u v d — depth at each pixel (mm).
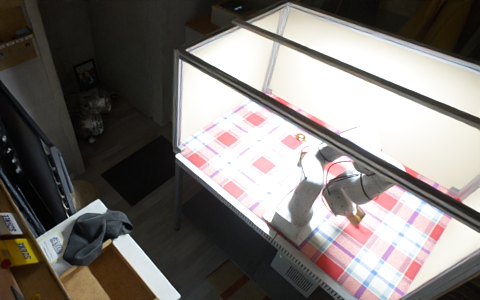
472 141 1220
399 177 753
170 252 2078
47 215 1892
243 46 1524
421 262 1148
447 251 1010
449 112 888
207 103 1597
